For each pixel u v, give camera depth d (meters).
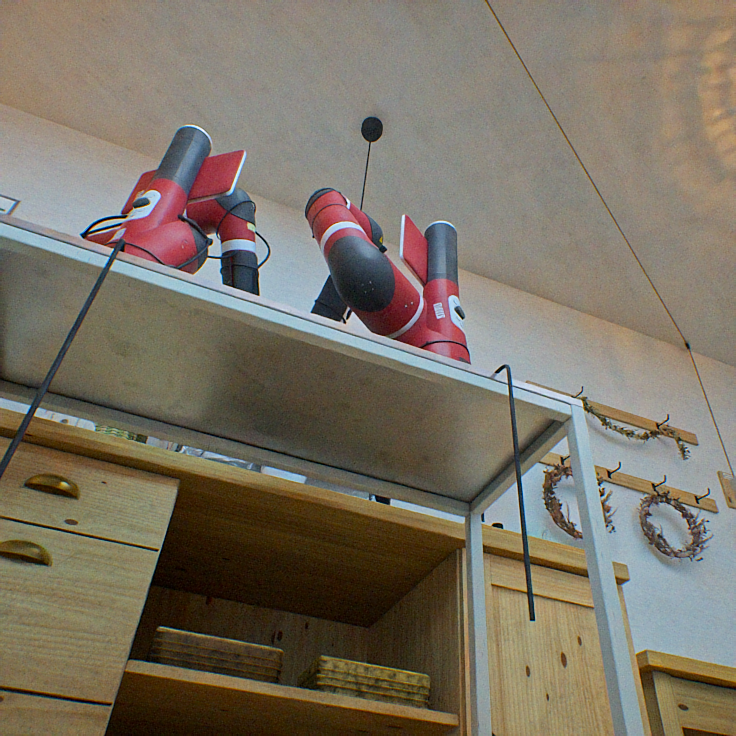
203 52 2.441
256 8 2.316
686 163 2.680
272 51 2.425
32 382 1.129
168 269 0.934
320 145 2.701
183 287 0.925
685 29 2.298
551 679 1.349
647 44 2.342
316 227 1.481
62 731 0.980
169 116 2.639
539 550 1.500
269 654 1.219
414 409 1.131
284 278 2.639
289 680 1.699
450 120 2.592
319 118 2.613
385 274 1.299
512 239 3.007
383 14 2.310
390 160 2.736
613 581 0.899
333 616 1.816
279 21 2.345
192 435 1.201
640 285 3.172
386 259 1.321
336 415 1.155
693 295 3.203
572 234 2.970
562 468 2.452
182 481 1.315
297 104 2.574
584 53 2.375
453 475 1.282
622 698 0.794
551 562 1.501
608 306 3.284
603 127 2.582
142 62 2.480
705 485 2.854
